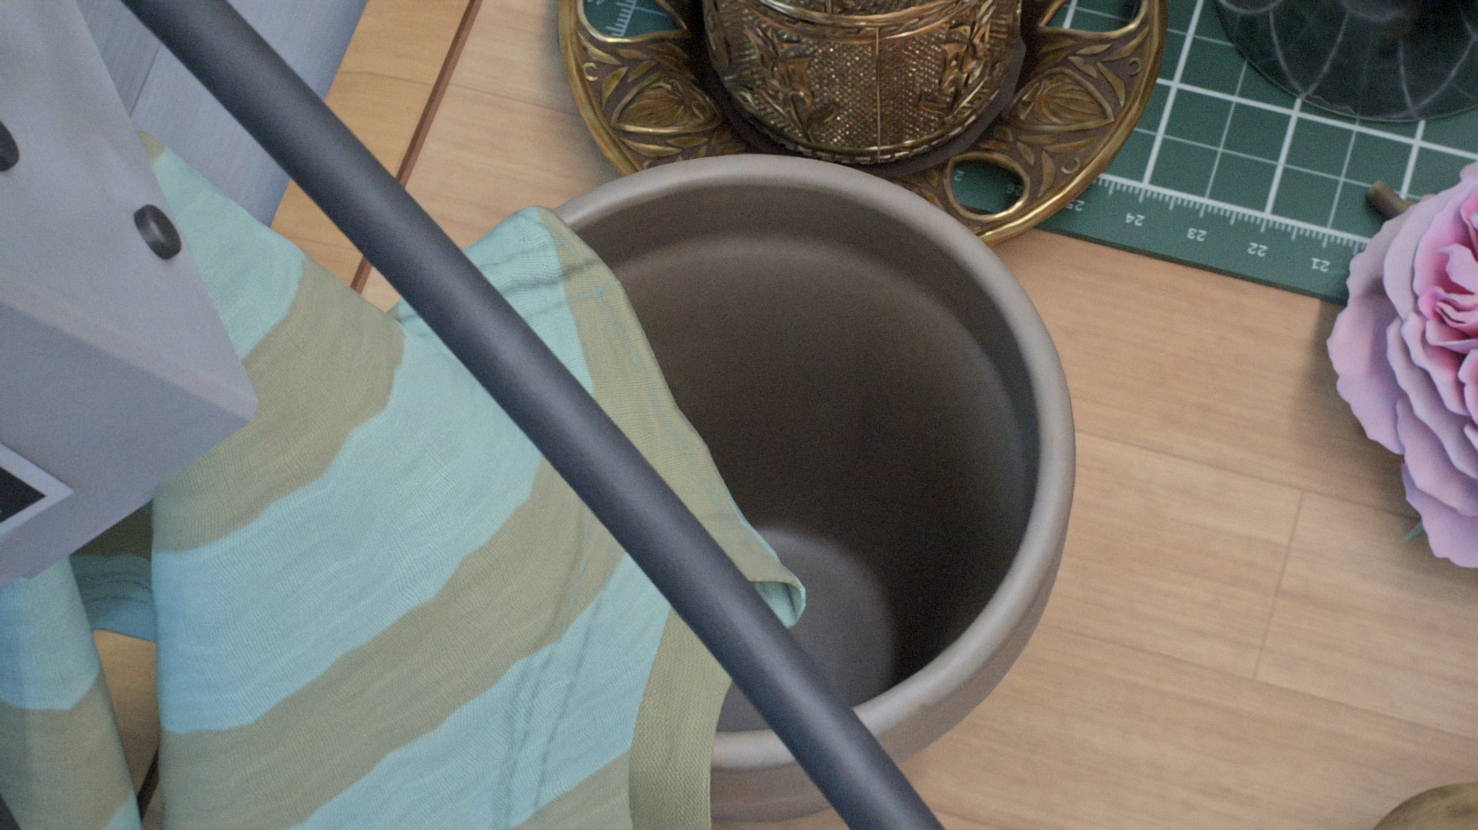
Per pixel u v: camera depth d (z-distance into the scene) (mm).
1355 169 727
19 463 349
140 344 344
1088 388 708
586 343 610
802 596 594
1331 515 693
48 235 339
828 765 272
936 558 656
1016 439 613
